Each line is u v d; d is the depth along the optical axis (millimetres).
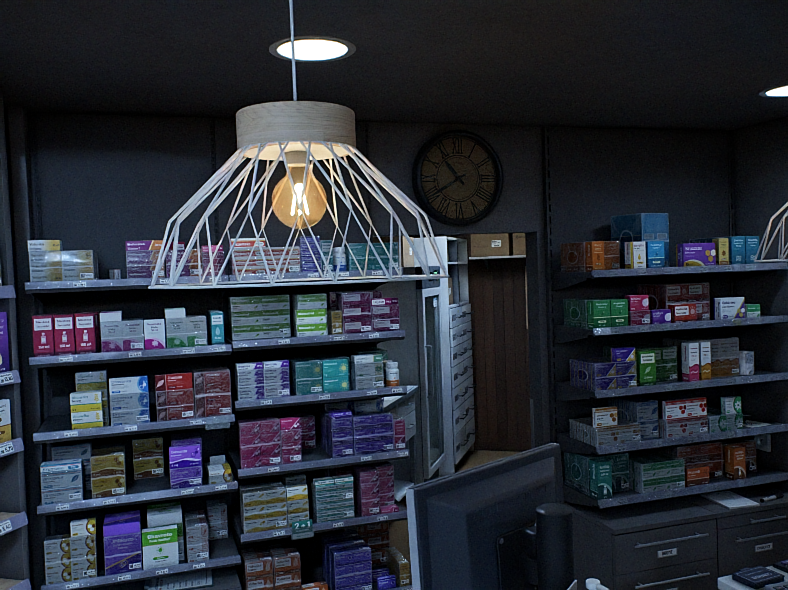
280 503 2635
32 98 2502
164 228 2823
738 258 3282
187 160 2842
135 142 2783
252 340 2644
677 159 3536
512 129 3295
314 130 1189
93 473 2442
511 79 2471
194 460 2542
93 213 2745
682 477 3221
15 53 2004
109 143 2755
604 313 3080
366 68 2269
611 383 3099
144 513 2828
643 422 3198
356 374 2709
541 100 2809
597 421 3088
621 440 3121
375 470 2752
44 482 2397
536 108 2951
